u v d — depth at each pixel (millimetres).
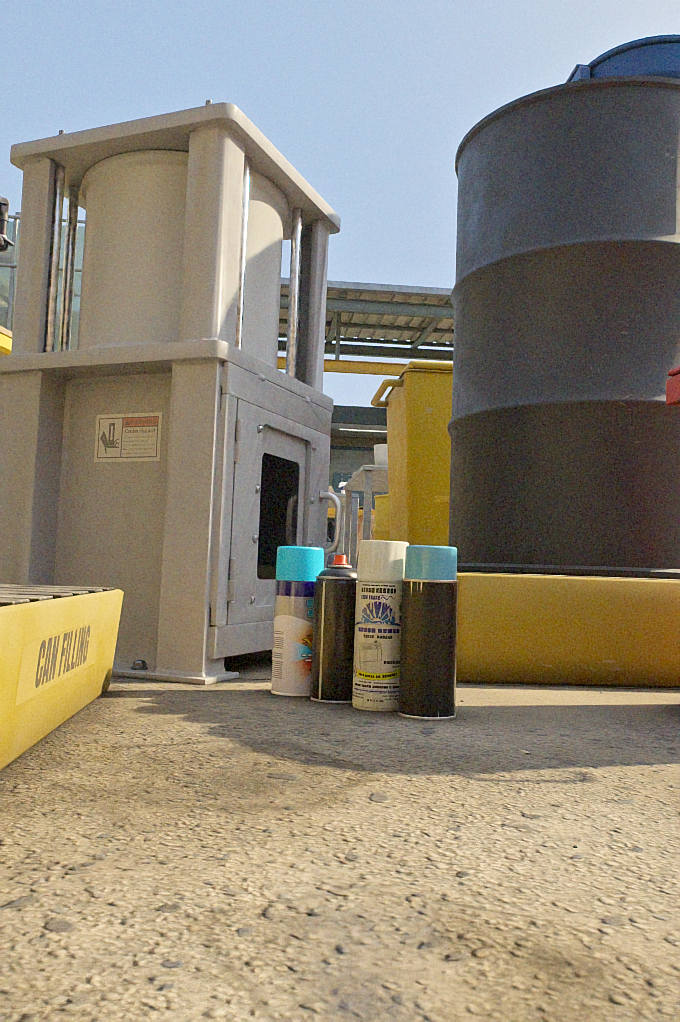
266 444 1344
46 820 530
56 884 426
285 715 937
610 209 1445
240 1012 310
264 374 1314
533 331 1482
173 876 443
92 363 1267
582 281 1447
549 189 1487
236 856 476
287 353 1496
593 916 410
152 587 1285
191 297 1231
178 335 1303
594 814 587
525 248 1500
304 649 1083
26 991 320
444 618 951
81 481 1353
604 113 1460
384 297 9645
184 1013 308
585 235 1449
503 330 1526
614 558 1398
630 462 1407
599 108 1463
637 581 1291
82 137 1311
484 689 1207
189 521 1196
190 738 795
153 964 345
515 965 355
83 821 530
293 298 1501
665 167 1449
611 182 1448
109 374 1327
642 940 385
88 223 1393
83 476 1352
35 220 1358
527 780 678
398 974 344
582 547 1411
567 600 1280
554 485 1438
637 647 1290
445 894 431
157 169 1320
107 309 1327
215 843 497
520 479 1475
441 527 2592
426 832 533
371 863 473
